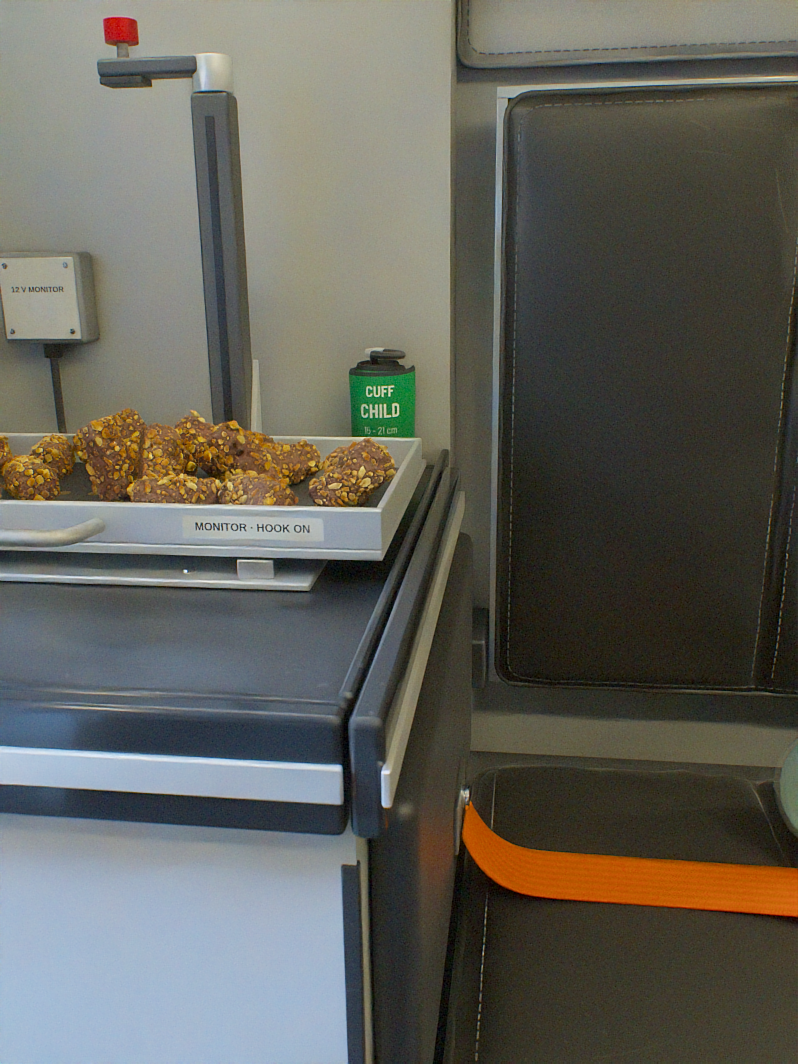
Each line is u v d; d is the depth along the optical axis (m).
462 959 0.600
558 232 0.707
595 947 0.574
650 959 0.563
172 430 0.587
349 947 0.382
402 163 0.721
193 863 0.382
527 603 0.797
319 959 0.387
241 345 0.674
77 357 0.798
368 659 0.392
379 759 0.342
